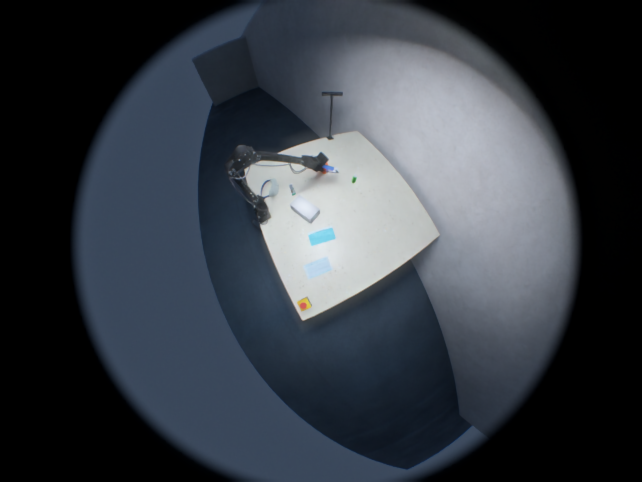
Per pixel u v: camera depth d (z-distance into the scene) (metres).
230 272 1.595
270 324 1.459
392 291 1.583
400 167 1.112
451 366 1.207
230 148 2.184
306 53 0.741
